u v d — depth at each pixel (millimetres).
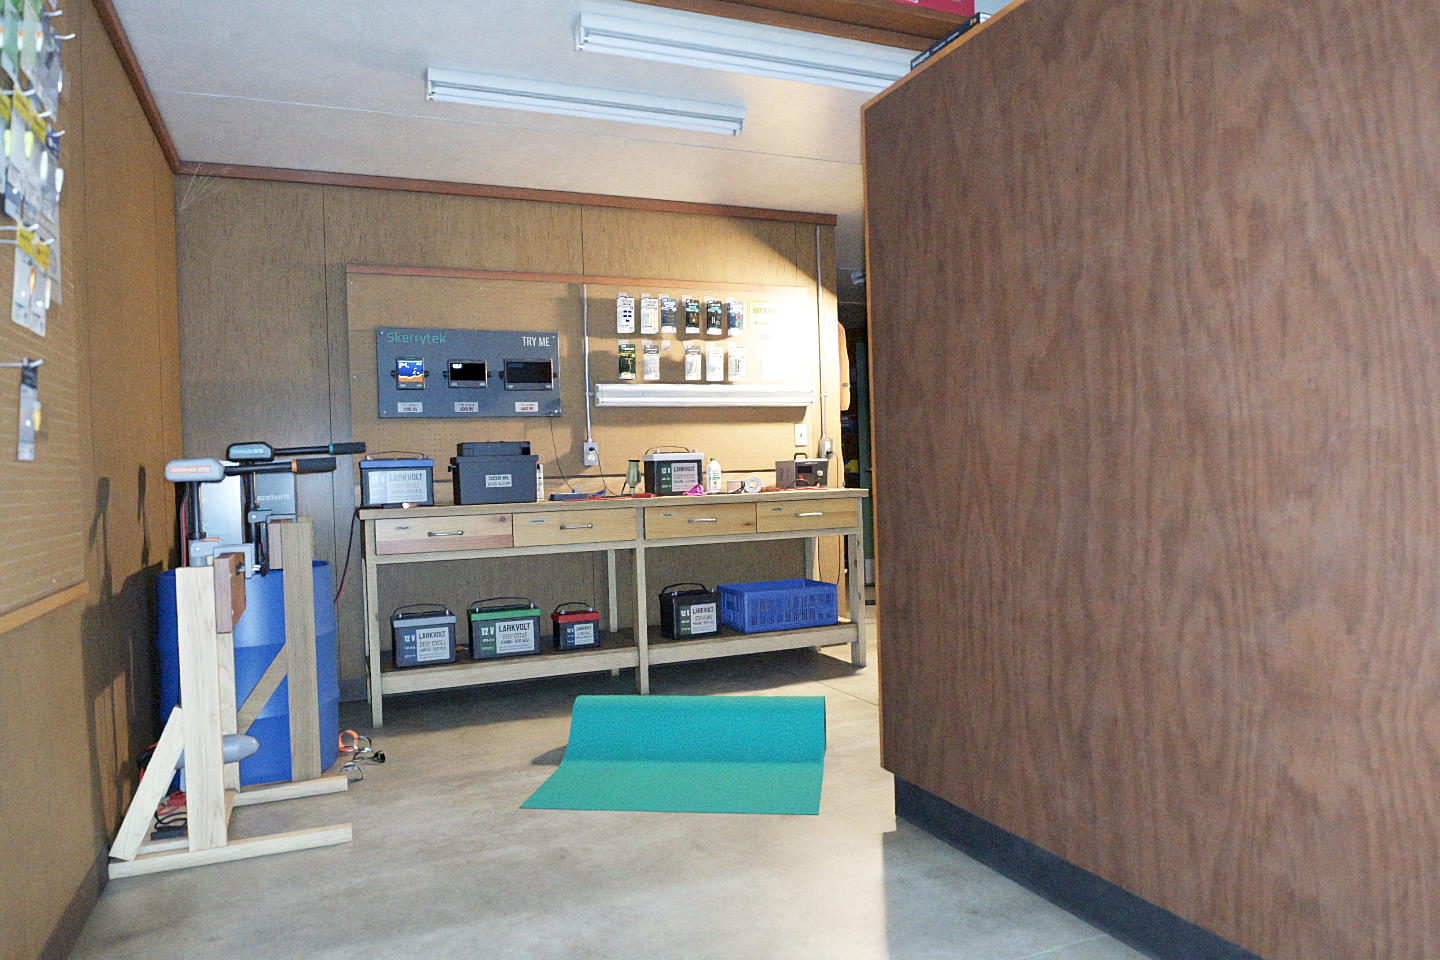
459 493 4076
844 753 3345
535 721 3917
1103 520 1942
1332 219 1476
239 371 4193
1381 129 1399
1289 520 1563
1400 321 1387
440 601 4534
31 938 1786
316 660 3244
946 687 2458
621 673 4816
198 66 3164
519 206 4676
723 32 3066
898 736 2673
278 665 3058
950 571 2426
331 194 4339
